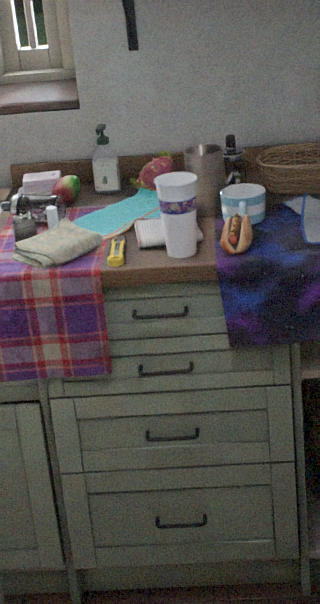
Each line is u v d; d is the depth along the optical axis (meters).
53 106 2.718
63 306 2.245
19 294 2.240
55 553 2.552
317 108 2.695
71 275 2.219
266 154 2.627
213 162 2.408
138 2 2.604
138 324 2.292
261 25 2.615
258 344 2.255
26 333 2.277
